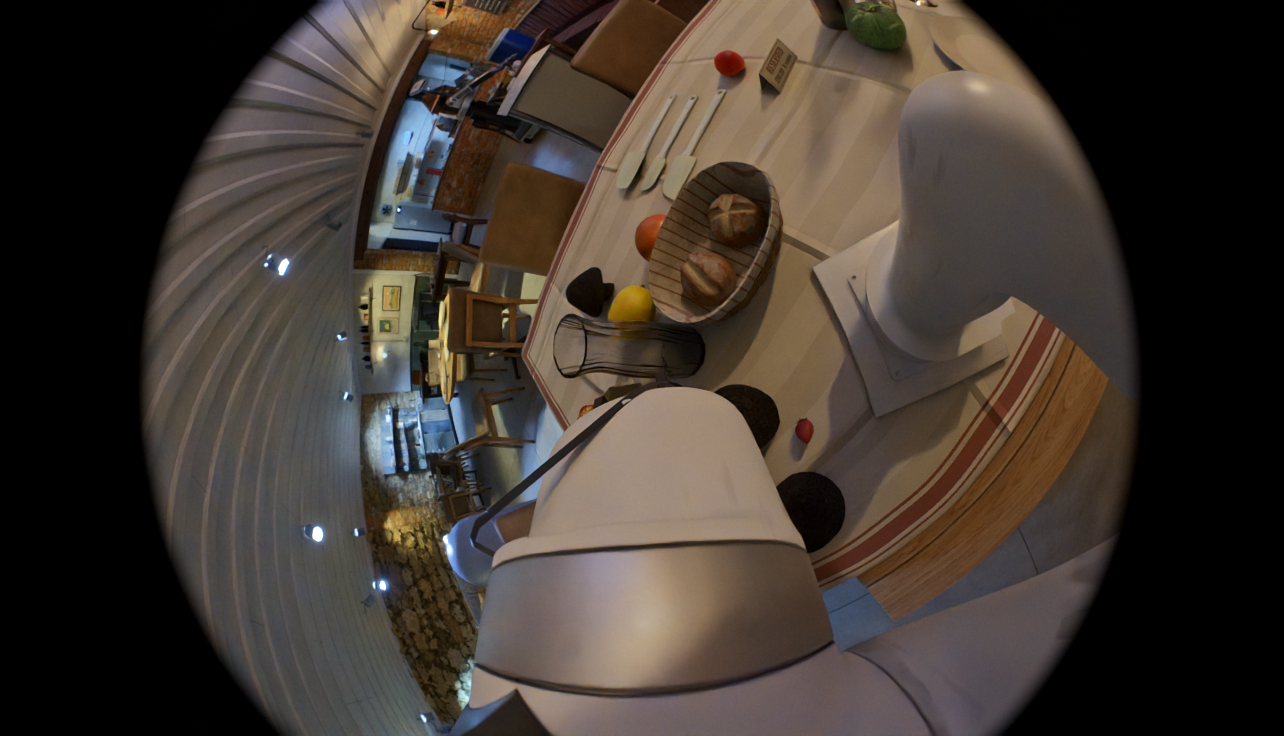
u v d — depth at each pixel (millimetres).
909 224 70
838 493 259
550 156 2255
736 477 56
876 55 112
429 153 3227
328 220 1861
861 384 259
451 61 2391
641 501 53
